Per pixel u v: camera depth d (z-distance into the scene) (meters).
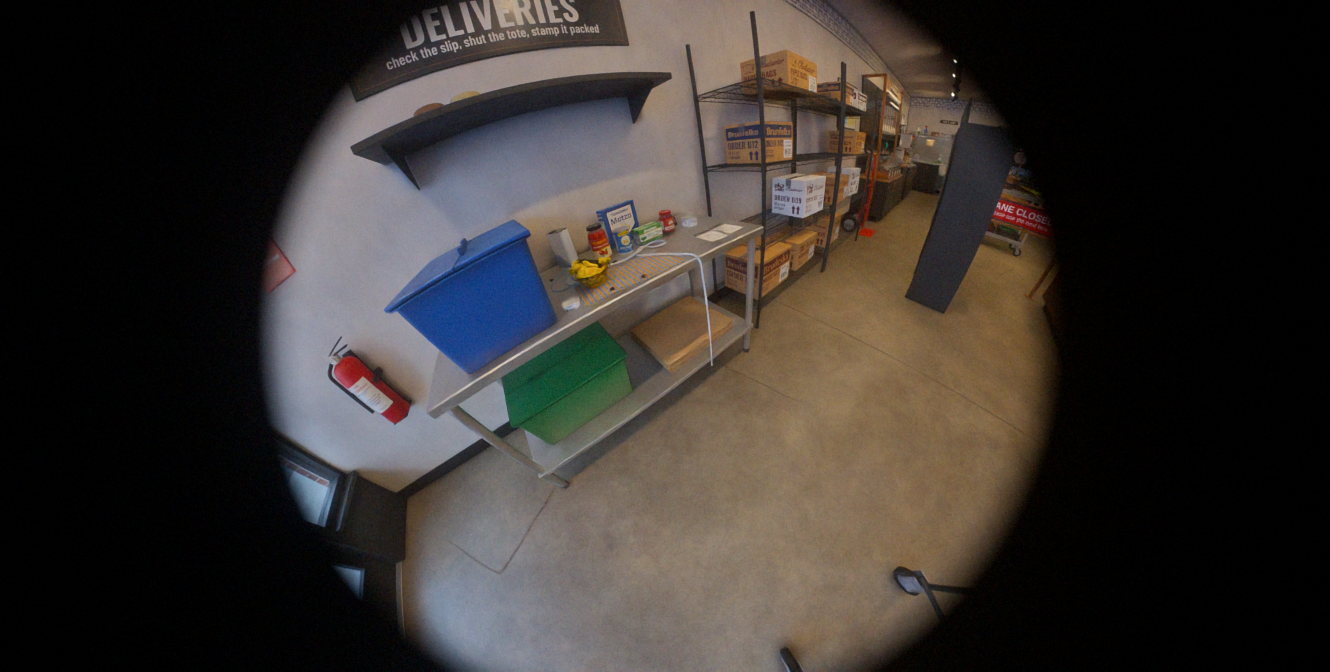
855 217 2.692
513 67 0.605
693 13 0.794
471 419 0.642
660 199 1.325
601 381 1.027
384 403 0.738
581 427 1.107
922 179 4.403
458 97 0.470
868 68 1.947
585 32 0.648
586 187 1.054
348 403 0.699
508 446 0.777
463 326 0.524
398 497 0.985
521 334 0.647
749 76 1.019
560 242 0.987
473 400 1.161
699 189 1.448
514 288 0.570
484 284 0.514
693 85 1.002
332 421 0.654
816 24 1.189
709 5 0.796
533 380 1.000
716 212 1.628
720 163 1.438
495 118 0.651
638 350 1.456
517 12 0.476
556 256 1.055
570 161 0.948
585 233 1.168
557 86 0.581
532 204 0.948
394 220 0.623
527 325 0.646
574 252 1.045
